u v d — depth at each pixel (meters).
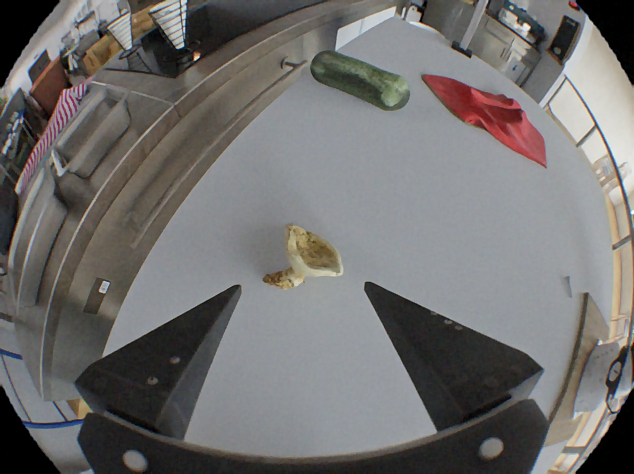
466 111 0.292
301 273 0.183
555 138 0.351
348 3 0.517
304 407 0.175
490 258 0.229
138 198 0.341
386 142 0.269
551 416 0.143
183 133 0.366
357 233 0.229
